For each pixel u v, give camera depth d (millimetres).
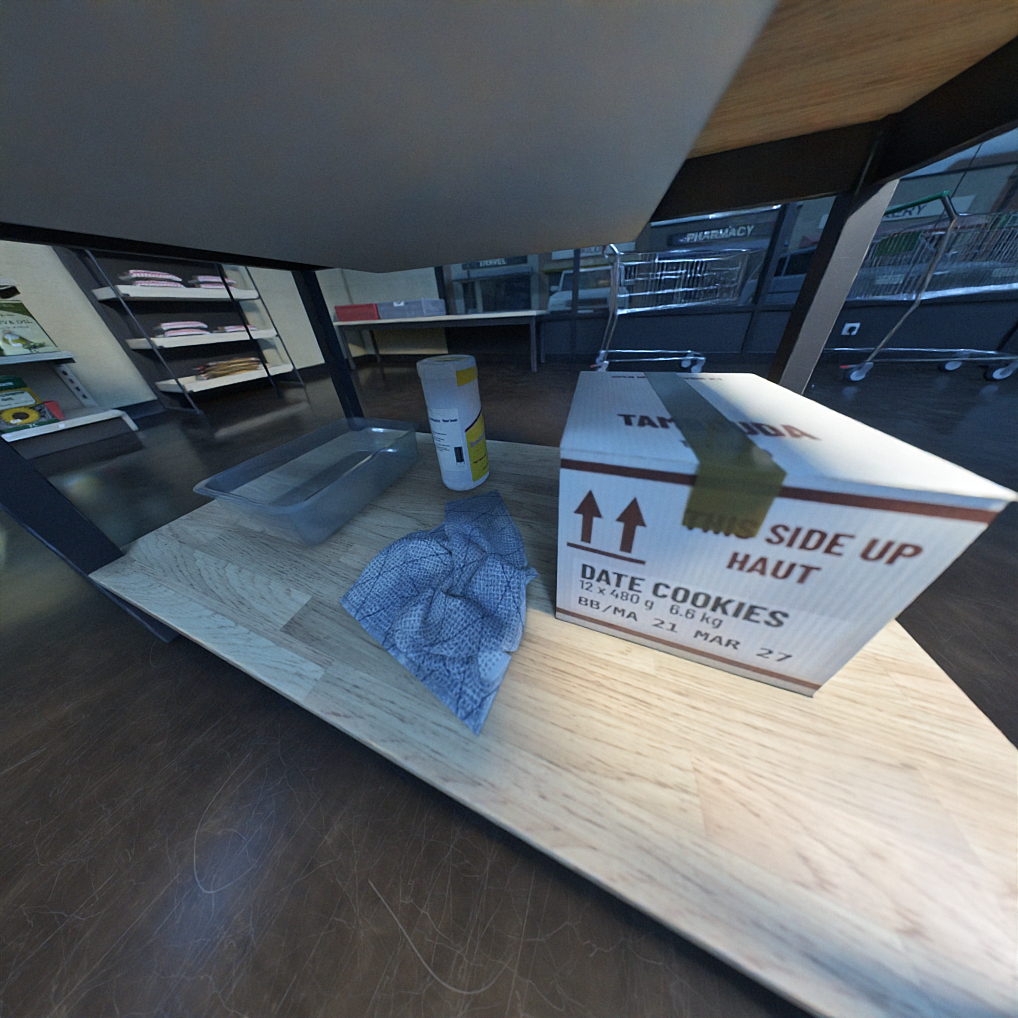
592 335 2577
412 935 248
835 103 279
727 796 190
